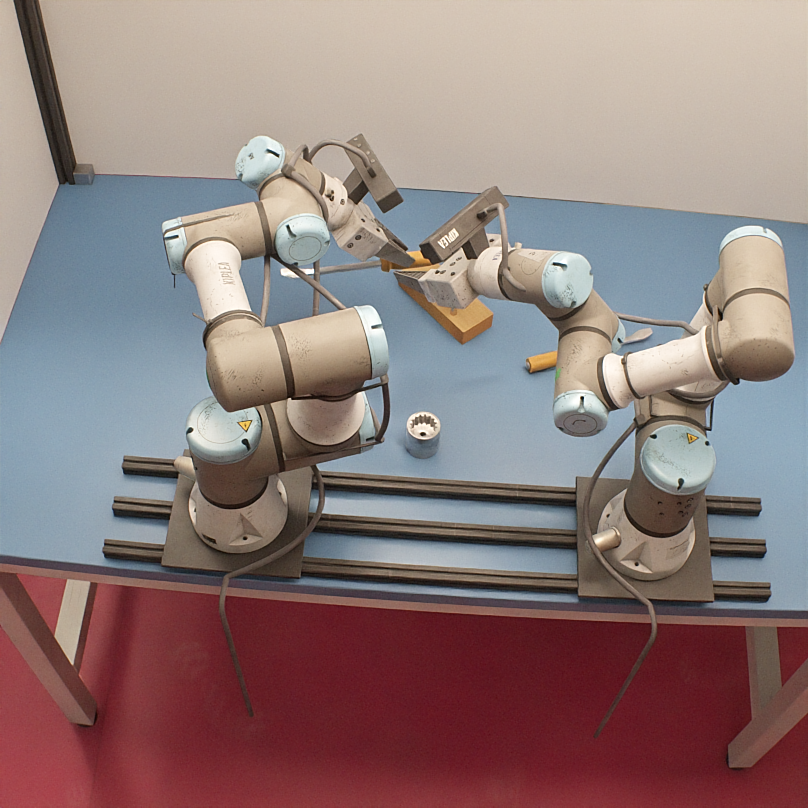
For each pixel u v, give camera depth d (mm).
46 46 1611
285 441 1281
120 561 1414
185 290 1693
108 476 1491
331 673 2139
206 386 1585
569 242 1773
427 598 1410
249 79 1666
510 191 1826
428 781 2010
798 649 2176
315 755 2036
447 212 1806
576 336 1243
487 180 1809
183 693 2102
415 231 1778
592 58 1587
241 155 1272
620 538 1364
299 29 1583
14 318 1654
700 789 1998
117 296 1684
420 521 1439
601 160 1752
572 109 1671
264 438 1276
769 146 1691
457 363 1620
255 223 1205
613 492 1464
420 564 1424
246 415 1275
